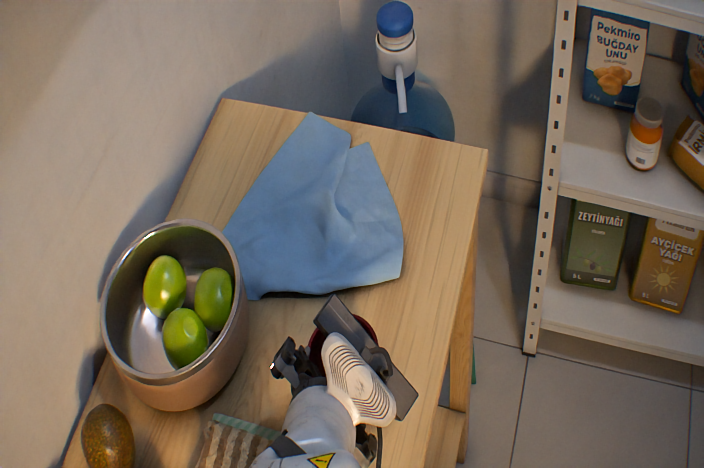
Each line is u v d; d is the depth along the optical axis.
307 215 1.079
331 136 1.171
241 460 0.872
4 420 0.806
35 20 0.778
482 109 1.898
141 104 1.036
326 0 1.742
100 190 0.964
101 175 0.962
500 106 1.871
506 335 1.834
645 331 1.640
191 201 1.133
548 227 1.496
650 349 1.631
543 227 1.501
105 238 0.991
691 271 1.552
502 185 2.025
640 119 1.342
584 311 1.690
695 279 1.697
